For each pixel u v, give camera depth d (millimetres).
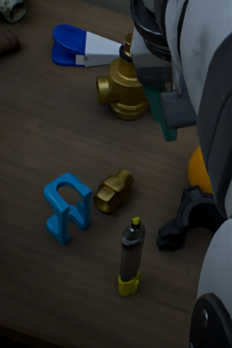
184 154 638
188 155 638
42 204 566
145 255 547
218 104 120
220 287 87
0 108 640
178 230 520
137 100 638
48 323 487
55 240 542
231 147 114
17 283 507
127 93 617
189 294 527
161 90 454
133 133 647
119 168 611
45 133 627
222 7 128
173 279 534
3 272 512
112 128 647
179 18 148
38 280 512
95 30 757
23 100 654
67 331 485
